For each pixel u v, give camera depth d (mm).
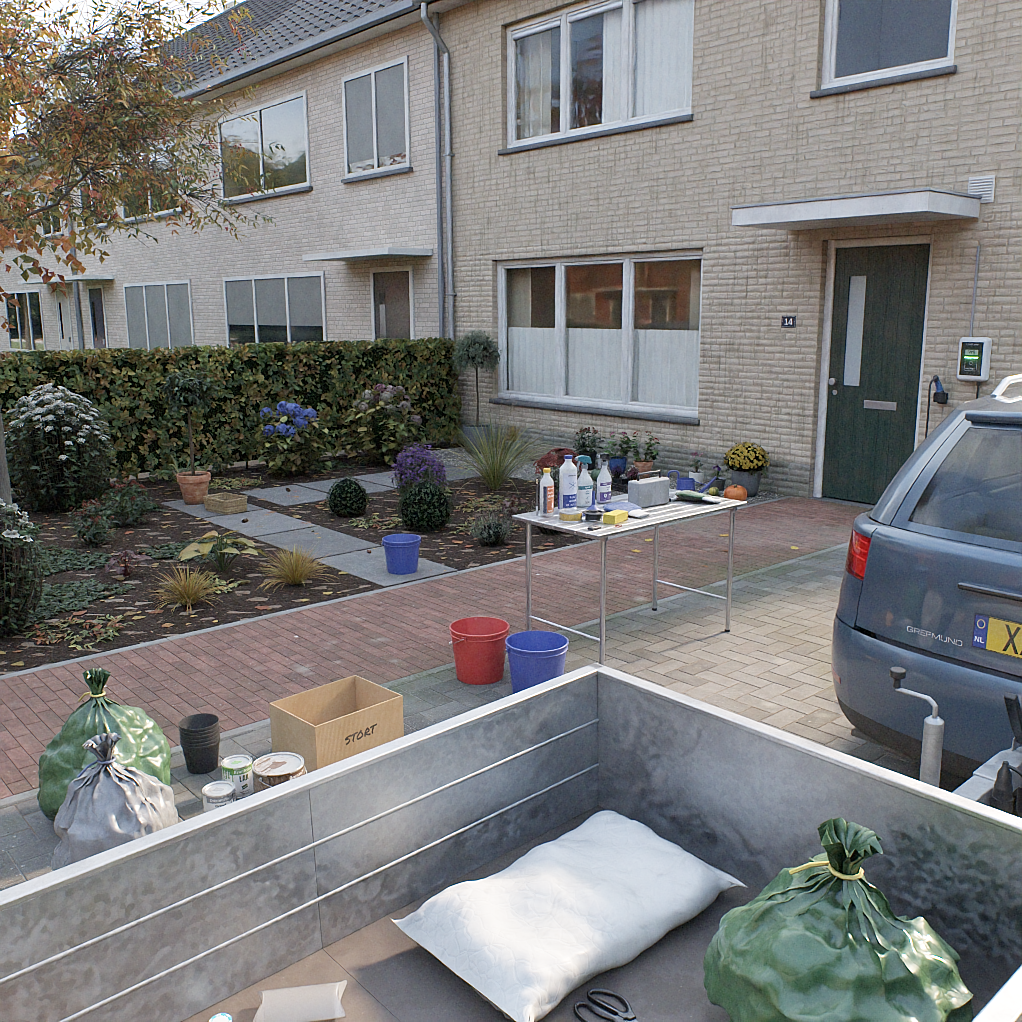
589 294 13538
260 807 1771
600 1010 1720
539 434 11626
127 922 1637
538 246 11192
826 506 8616
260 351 10498
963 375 7652
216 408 10255
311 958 1892
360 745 3791
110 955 1625
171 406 8600
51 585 6304
